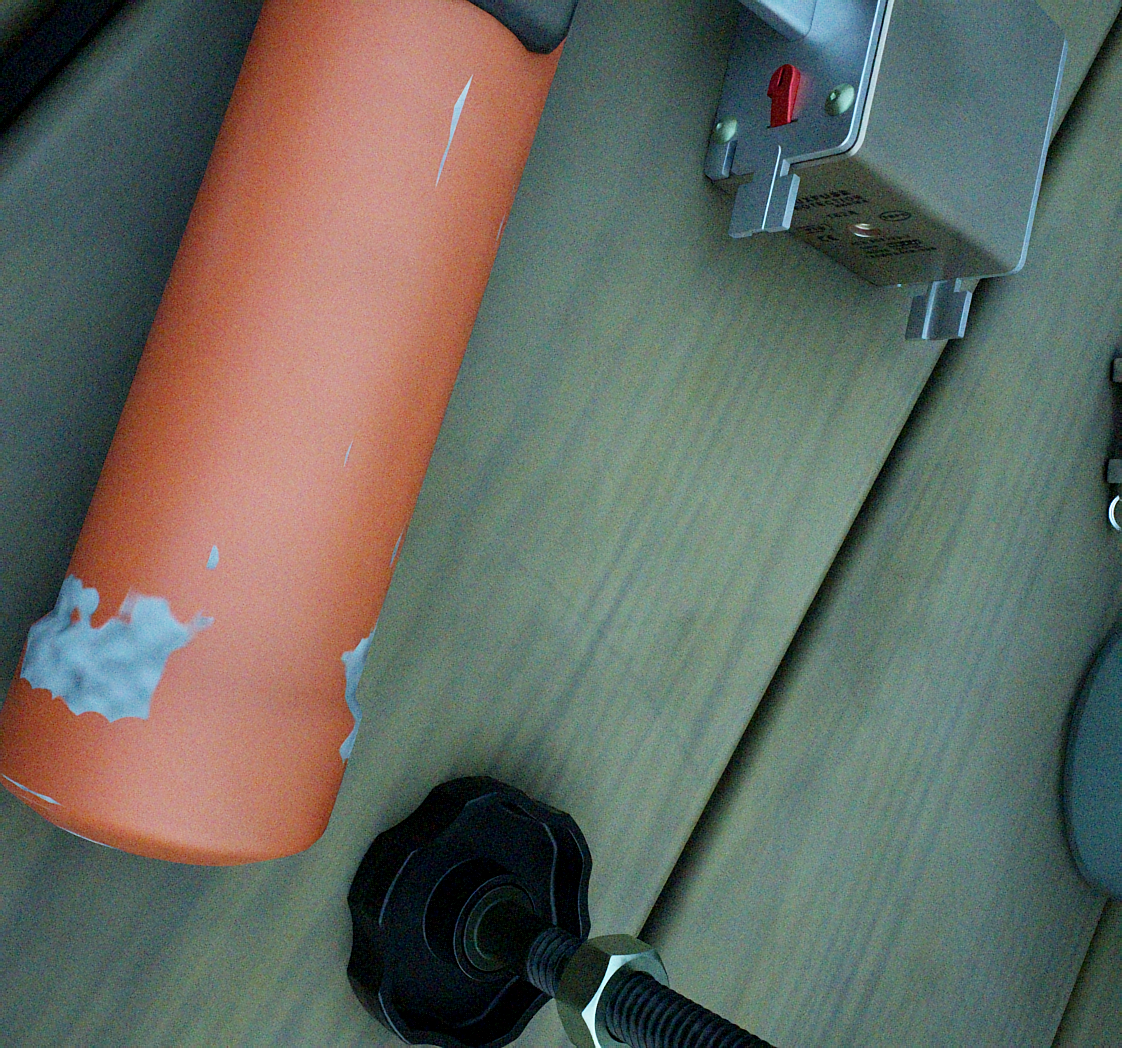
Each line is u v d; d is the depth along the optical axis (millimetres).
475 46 115
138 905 137
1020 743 263
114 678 105
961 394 239
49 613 116
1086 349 269
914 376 227
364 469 113
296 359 109
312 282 110
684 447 189
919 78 172
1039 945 276
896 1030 240
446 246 116
